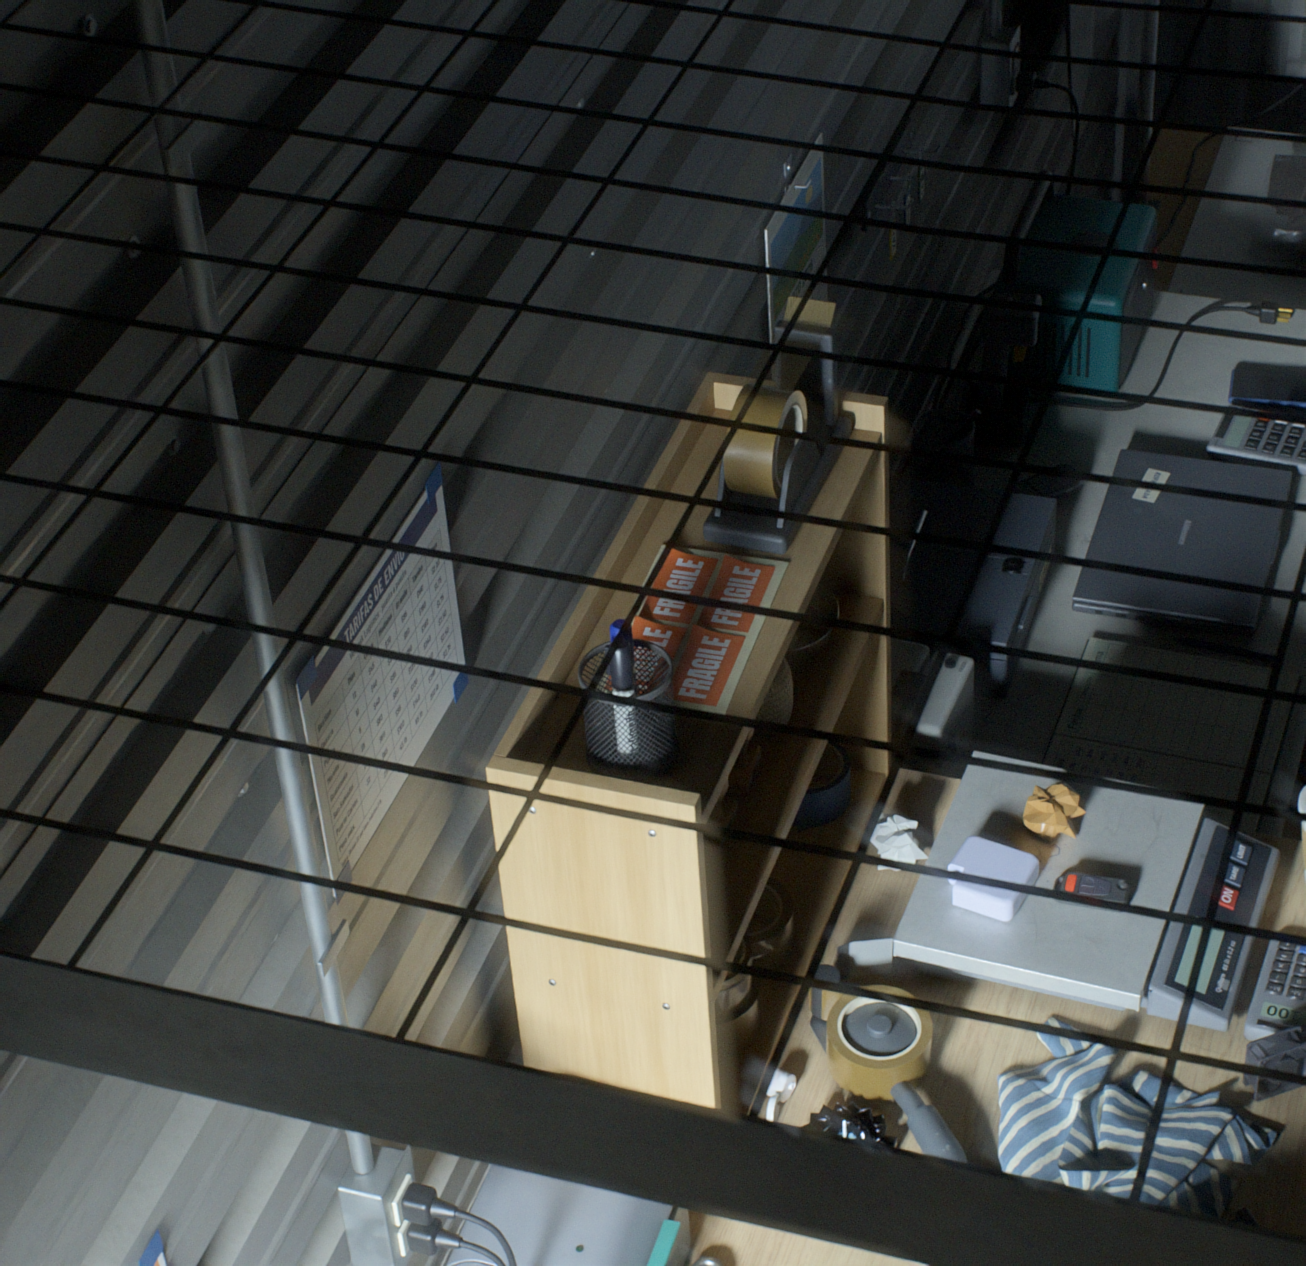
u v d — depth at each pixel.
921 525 3.574
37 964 0.774
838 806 3.073
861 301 3.608
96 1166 1.927
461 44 1.235
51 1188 1.874
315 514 2.128
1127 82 5.197
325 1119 0.774
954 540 0.939
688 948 2.507
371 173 2.101
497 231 1.114
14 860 1.754
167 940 2.006
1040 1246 0.708
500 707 2.559
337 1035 0.749
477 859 2.565
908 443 4.003
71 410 1.735
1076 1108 2.729
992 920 2.889
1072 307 3.877
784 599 2.651
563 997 2.604
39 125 1.663
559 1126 0.742
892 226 1.110
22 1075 1.811
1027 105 4.427
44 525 1.722
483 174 2.305
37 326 1.681
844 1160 0.712
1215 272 4.439
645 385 2.811
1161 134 4.793
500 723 2.566
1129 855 2.949
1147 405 3.948
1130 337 3.963
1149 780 3.344
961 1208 0.709
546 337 2.564
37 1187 1.855
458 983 2.597
